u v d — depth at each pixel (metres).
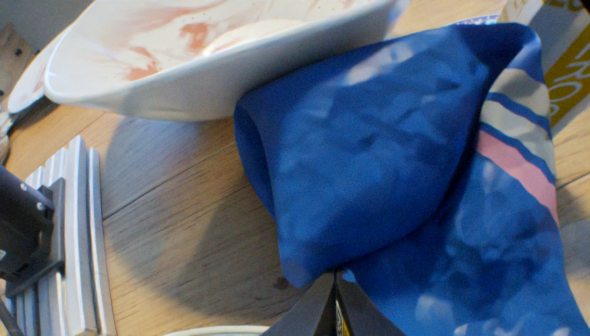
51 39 1.556
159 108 0.125
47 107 0.354
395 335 0.073
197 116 0.143
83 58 0.187
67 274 0.173
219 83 0.106
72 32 0.184
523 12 0.080
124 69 0.211
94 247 0.199
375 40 0.111
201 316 0.170
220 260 0.178
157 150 0.229
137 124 0.251
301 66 0.108
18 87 0.401
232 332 0.131
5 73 1.042
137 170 0.228
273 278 0.164
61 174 0.217
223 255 0.179
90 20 0.195
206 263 0.180
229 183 0.195
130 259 0.199
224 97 0.121
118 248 0.206
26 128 0.358
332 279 0.108
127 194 0.222
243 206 0.186
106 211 0.224
